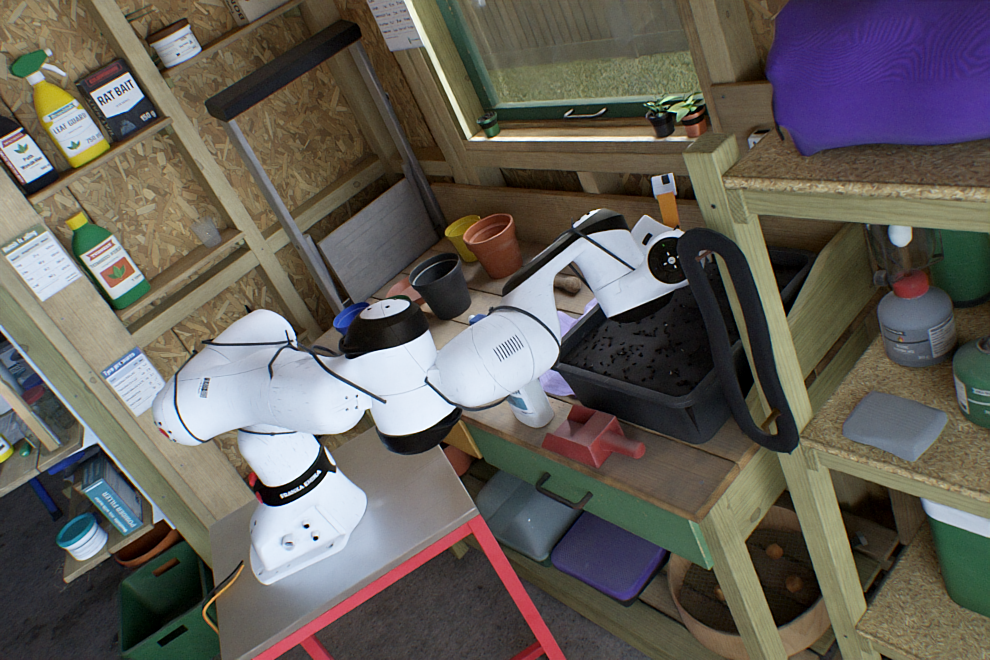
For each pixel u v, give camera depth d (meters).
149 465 2.380
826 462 1.105
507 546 2.168
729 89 1.381
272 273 2.306
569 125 1.847
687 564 1.891
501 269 1.992
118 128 2.018
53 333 1.984
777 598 1.745
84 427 2.299
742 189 0.905
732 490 1.268
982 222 0.734
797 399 1.094
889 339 1.125
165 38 2.001
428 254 2.302
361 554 1.348
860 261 1.367
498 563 1.386
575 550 1.963
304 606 1.303
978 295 1.156
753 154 0.926
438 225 2.367
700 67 1.413
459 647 2.257
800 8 0.807
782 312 1.038
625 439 1.310
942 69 0.698
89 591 3.185
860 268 1.370
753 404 1.238
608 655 2.052
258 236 2.264
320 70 2.378
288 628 1.283
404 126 2.388
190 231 2.221
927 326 1.079
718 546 1.264
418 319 1.095
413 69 2.035
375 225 2.227
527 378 1.124
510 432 1.514
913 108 0.732
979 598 1.222
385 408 1.108
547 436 1.400
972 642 1.220
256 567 1.415
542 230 2.033
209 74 2.187
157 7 2.081
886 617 1.302
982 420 0.994
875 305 1.423
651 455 1.321
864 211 0.815
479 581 2.421
